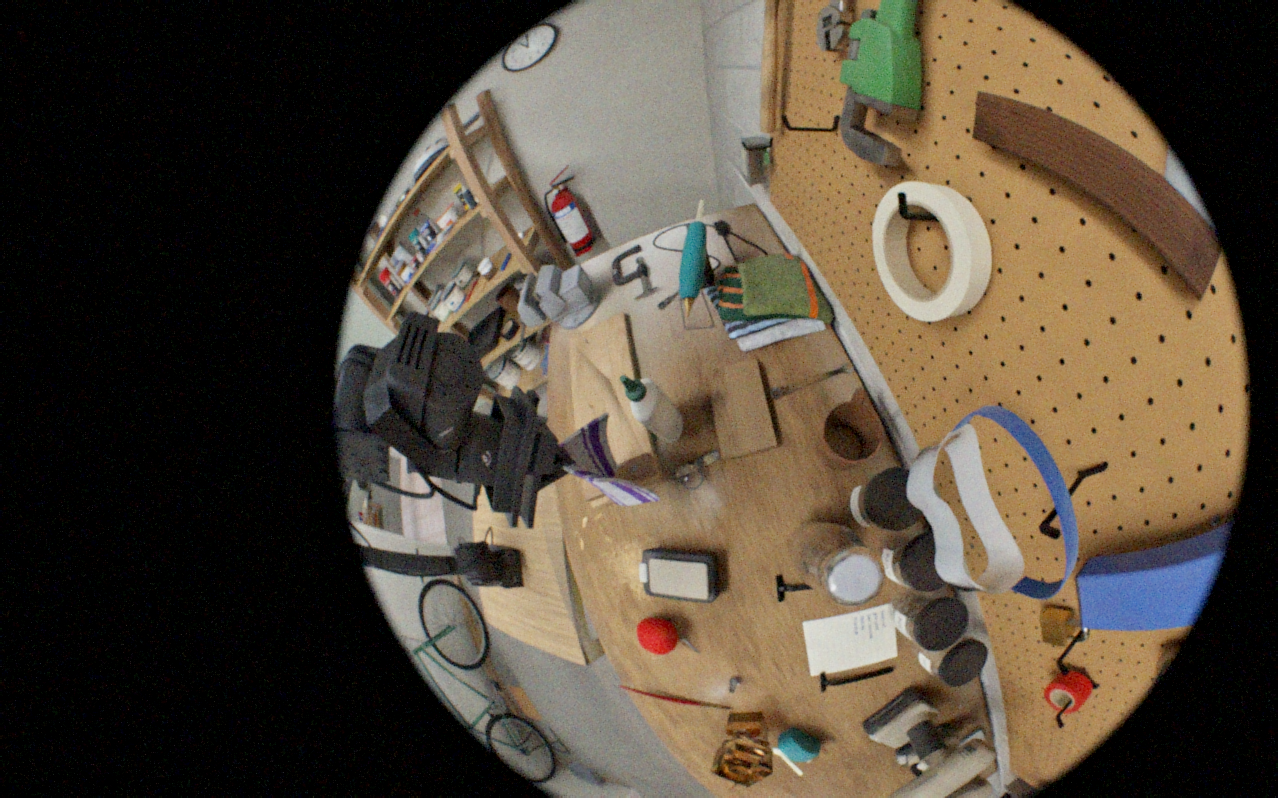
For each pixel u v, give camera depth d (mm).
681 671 310
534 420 159
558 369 491
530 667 728
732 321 491
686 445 450
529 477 163
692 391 483
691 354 509
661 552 356
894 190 178
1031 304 142
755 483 434
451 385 80
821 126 253
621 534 390
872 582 154
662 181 1018
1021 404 179
